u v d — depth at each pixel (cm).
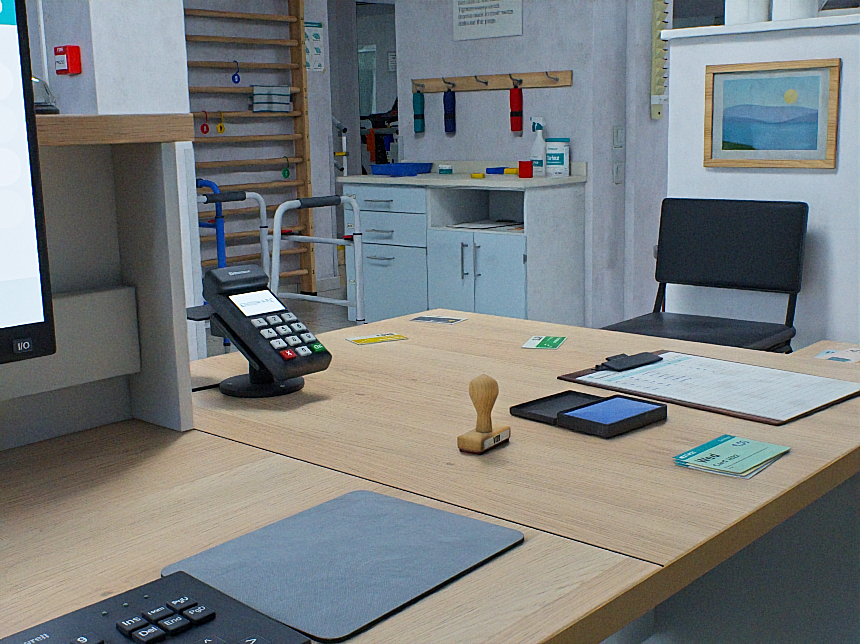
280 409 128.2
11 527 92.1
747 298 322.1
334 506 94.2
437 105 546.8
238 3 625.7
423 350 159.3
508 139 519.7
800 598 153.1
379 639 70.6
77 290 118.5
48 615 75.2
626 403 121.9
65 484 102.9
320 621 72.5
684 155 328.9
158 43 352.9
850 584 147.7
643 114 507.8
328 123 687.4
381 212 520.3
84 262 119.5
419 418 122.9
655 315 318.6
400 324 180.2
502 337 167.5
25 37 92.7
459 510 93.6
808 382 133.1
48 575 82.0
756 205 305.8
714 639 163.7
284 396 134.3
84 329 116.6
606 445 111.2
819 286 306.6
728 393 128.7
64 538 89.3
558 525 89.6
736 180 318.7
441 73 541.8
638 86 502.0
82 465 108.6
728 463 103.5
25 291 95.1
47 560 84.8
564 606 74.7
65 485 102.6
